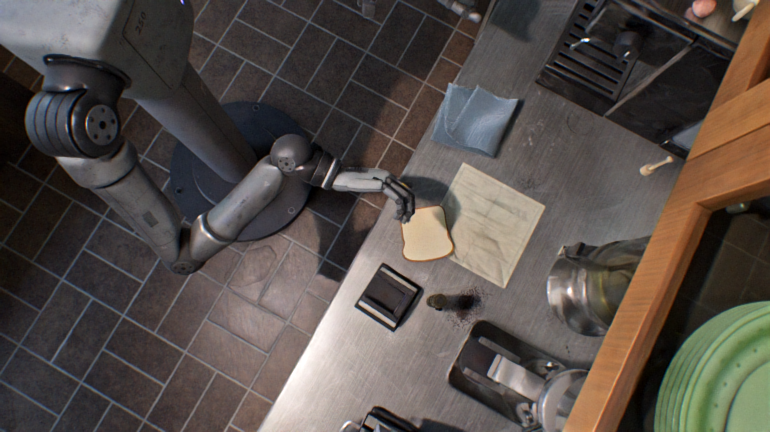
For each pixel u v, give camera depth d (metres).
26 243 2.047
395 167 2.136
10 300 2.008
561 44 1.191
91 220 2.069
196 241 1.058
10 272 2.026
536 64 1.262
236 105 2.118
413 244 1.163
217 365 1.984
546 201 1.203
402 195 0.977
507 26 1.277
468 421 1.114
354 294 1.155
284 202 2.052
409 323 1.147
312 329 2.016
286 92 2.182
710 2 0.860
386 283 1.153
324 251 2.069
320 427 1.105
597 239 1.190
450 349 1.139
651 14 0.884
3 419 1.932
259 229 2.031
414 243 1.164
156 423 1.942
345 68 2.207
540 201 1.202
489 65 1.258
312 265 2.059
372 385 1.122
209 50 2.207
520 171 1.214
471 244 1.180
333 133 2.156
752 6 0.829
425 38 2.240
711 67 0.910
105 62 0.837
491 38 1.271
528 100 1.245
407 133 2.163
